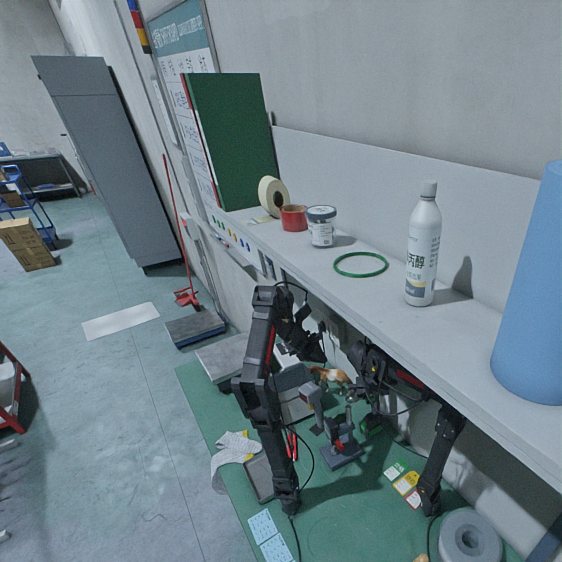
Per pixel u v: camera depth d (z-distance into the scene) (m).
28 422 2.596
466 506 1.039
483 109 0.563
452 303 0.702
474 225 0.644
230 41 1.183
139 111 3.151
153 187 4.109
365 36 0.701
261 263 1.859
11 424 2.436
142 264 4.449
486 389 0.508
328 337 1.479
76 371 3.047
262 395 0.698
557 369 0.440
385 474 1.122
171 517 2.029
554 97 0.476
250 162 1.153
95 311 3.834
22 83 6.565
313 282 0.793
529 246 0.405
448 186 0.657
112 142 3.693
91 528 1.981
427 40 0.595
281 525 0.997
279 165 1.209
